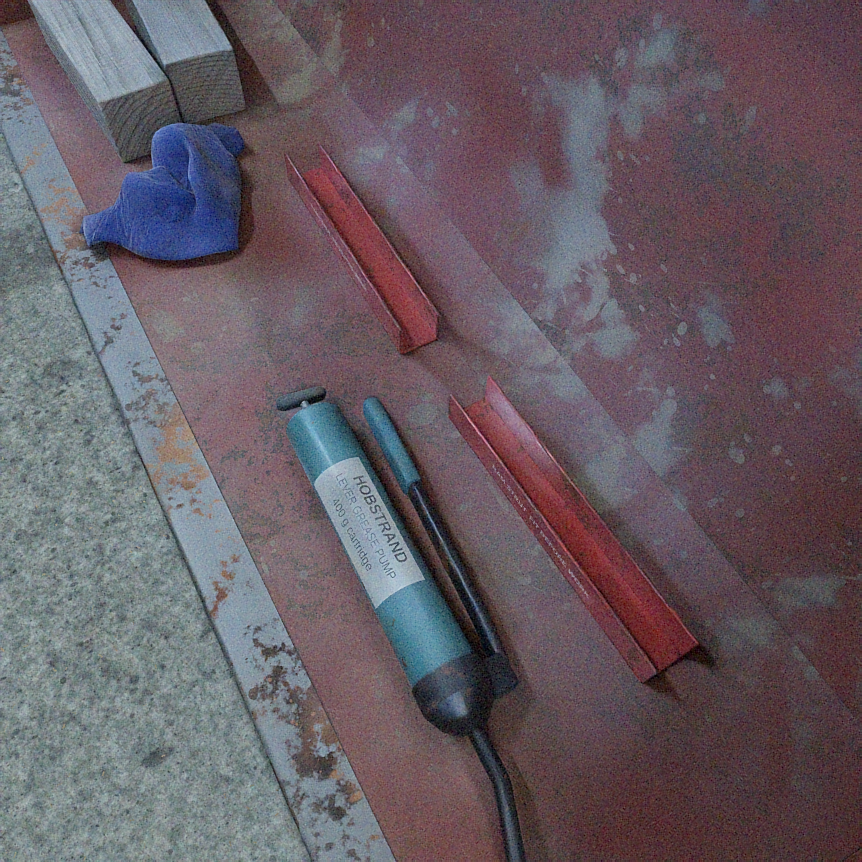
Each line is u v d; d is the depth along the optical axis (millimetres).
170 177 852
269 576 654
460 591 633
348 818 560
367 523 621
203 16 944
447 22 790
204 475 706
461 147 845
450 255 842
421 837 553
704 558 657
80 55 893
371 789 569
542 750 587
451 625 586
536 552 674
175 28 928
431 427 740
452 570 638
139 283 825
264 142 955
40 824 566
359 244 861
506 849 518
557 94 676
